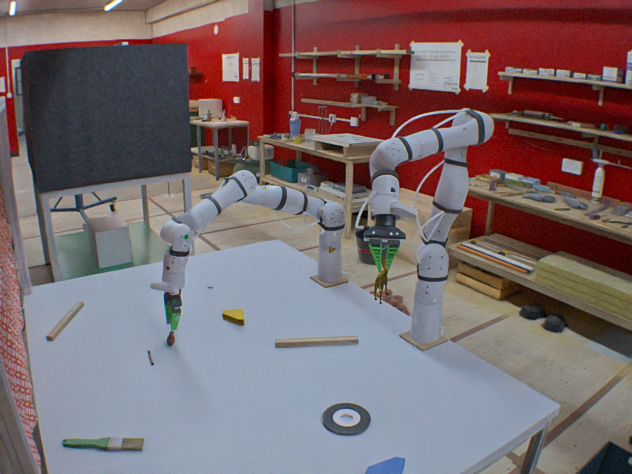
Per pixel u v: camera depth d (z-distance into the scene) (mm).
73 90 2670
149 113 2984
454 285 3757
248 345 1577
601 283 2698
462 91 3988
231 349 1551
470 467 1071
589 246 3292
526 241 3749
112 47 2723
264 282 2045
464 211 3998
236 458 1097
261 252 2373
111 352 1501
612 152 2986
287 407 1284
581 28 2985
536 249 3603
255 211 5594
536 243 3674
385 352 1550
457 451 1121
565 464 1936
